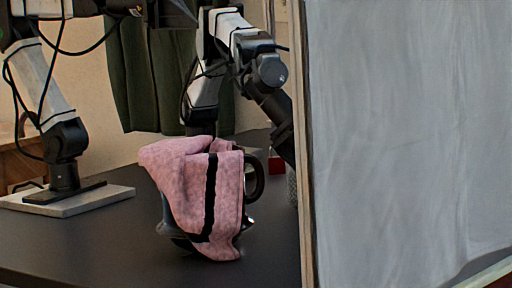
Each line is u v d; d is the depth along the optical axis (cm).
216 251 219.8
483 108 211.0
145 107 394.1
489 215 215.3
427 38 193.1
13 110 444.0
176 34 377.0
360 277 187.7
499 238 217.7
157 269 219.1
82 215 258.7
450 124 201.0
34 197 264.3
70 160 267.9
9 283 224.8
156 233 242.0
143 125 394.5
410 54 189.7
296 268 214.9
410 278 195.4
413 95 191.1
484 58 209.7
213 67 268.3
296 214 249.6
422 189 194.9
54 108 265.2
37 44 269.5
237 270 215.8
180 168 219.4
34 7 262.6
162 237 239.0
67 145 263.2
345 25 179.4
